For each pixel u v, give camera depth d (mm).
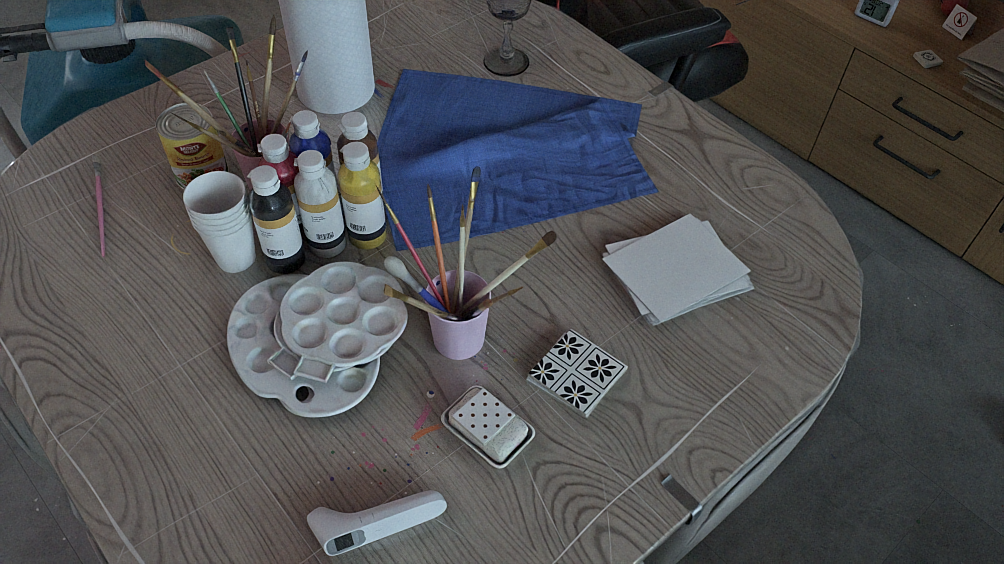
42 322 1094
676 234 1197
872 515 1762
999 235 2076
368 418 1022
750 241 1214
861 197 2326
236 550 920
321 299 1089
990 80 1834
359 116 1110
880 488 1799
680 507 964
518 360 1079
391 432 1012
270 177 1038
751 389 1062
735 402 1050
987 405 1932
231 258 1123
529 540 936
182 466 978
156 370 1055
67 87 1513
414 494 934
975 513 1771
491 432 974
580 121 1341
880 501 1781
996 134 1949
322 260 1170
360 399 1018
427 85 1402
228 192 1113
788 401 1054
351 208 1120
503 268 1170
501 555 925
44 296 1120
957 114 1994
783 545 1717
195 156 1191
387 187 1256
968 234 2139
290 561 914
